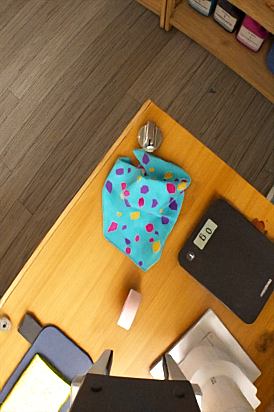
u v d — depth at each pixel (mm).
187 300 504
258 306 484
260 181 1461
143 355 488
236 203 531
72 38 1598
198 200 532
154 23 1614
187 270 494
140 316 499
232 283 491
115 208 524
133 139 551
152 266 513
